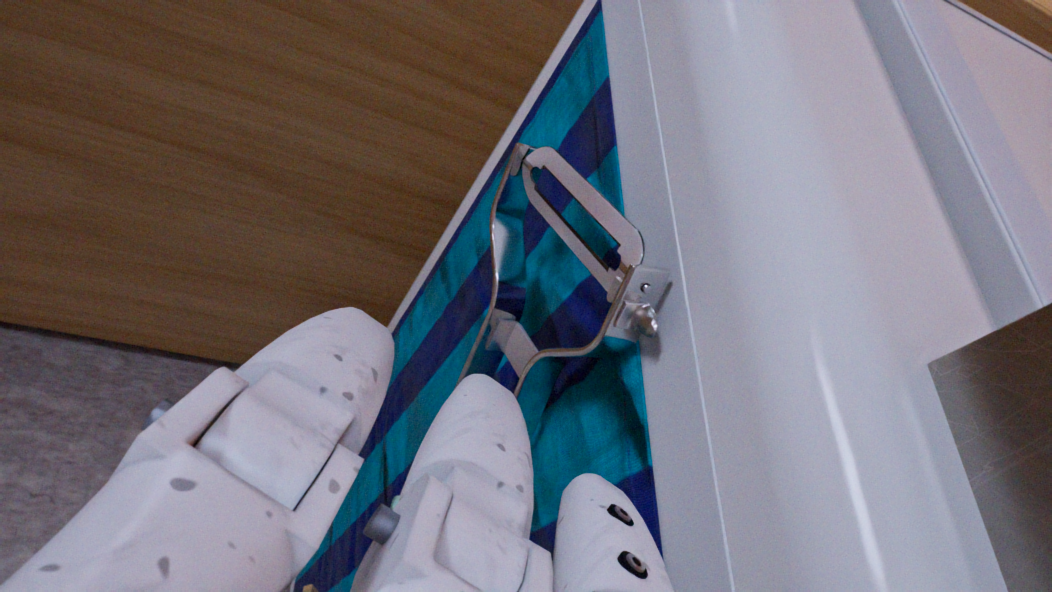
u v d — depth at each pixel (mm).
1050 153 201
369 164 446
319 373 66
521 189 200
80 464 590
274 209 482
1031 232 165
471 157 442
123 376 638
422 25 361
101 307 583
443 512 61
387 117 413
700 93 163
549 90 251
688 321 145
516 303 200
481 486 71
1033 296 153
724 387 131
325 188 464
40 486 570
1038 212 173
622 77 200
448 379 285
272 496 53
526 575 62
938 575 99
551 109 245
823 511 107
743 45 160
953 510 105
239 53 374
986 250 165
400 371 364
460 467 72
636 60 194
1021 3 358
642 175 177
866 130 156
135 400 633
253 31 363
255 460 53
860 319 122
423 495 61
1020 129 200
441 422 82
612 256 180
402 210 484
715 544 123
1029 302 153
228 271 542
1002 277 160
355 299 579
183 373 663
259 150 434
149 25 359
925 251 140
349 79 390
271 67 382
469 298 283
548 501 182
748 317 130
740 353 129
